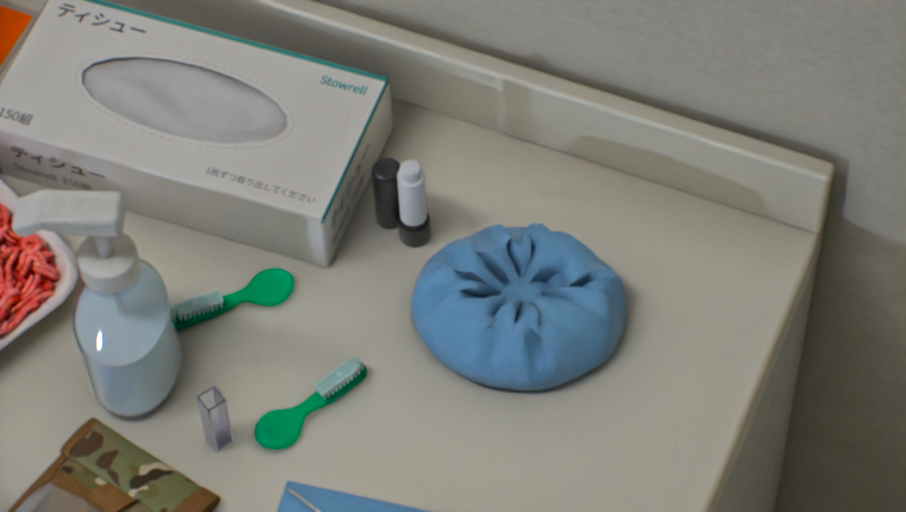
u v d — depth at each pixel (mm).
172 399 1486
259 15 1590
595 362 1478
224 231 1542
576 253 1490
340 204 1521
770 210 1536
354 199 1549
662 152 1533
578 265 1485
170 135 1530
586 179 1566
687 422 1467
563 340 1459
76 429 1477
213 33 1574
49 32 1578
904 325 1613
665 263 1529
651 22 1468
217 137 1532
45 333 1515
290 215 1499
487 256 1491
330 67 1556
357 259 1538
